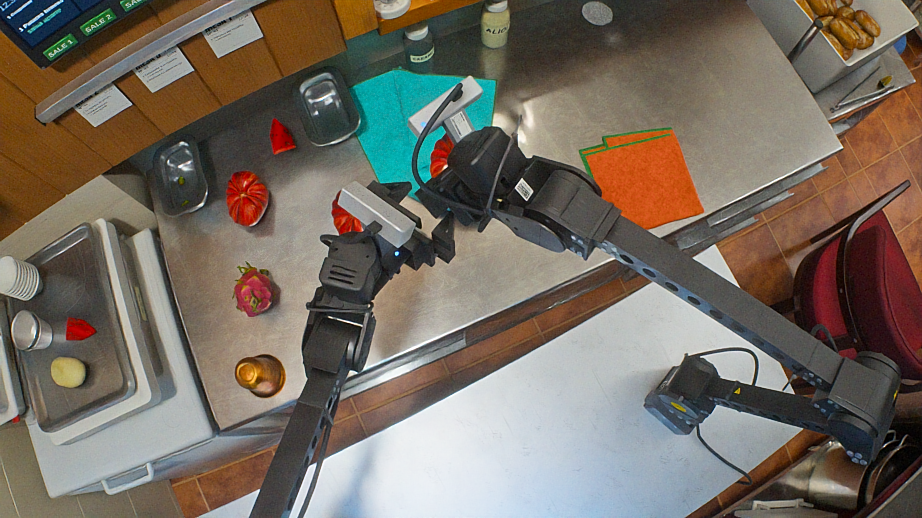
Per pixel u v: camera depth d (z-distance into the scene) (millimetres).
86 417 891
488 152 596
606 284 1993
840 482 1436
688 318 1052
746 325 522
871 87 1345
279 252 1097
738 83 1179
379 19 930
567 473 991
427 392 1917
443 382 1924
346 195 644
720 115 1158
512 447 1004
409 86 1160
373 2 916
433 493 986
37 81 634
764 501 1623
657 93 1169
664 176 1115
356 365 692
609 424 1010
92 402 897
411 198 1118
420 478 992
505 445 1005
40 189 850
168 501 1754
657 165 1121
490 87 1170
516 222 609
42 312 938
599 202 572
